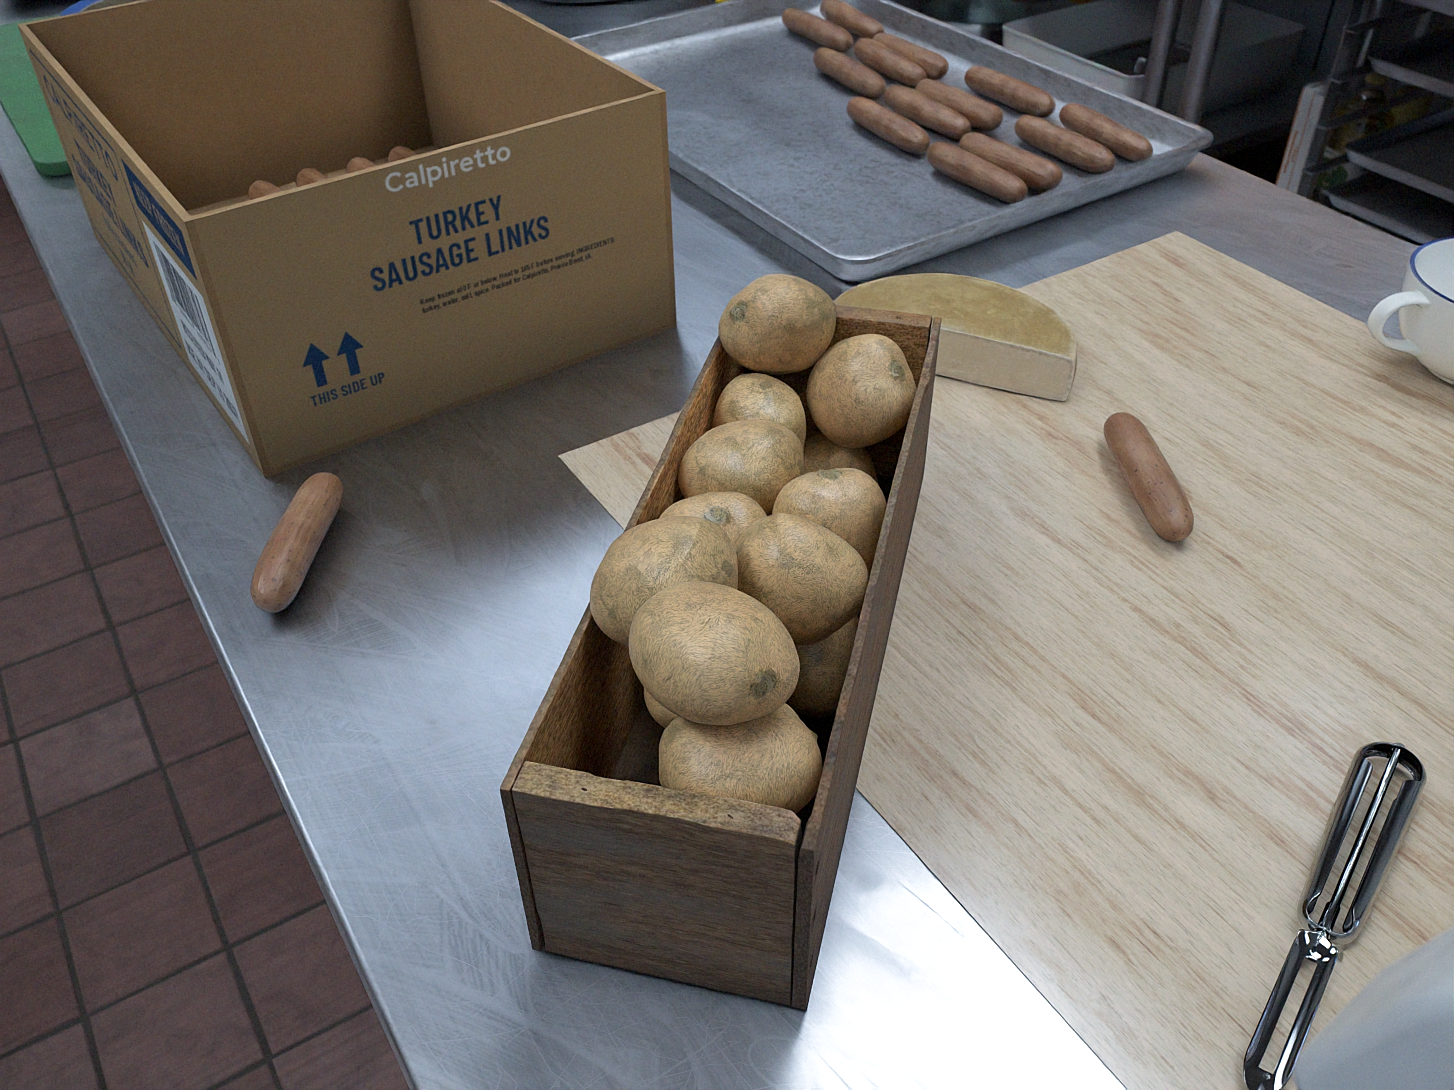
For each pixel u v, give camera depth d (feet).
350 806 1.573
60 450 7.271
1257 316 2.433
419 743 1.649
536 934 1.373
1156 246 2.659
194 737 5.577
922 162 2.993
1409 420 2.160
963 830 1.525
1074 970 1.380
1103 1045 1.314
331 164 2.989
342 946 4.767
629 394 2.270
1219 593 1.837
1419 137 7.056
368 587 1.885
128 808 5.284
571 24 3.823
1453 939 0.478
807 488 1.569
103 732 5.611
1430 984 0.445
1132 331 2.399
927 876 1.479
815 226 2.748
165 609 6.219
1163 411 2.194
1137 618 1.800
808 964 1.282
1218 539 1.930
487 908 1.456
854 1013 1.349
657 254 2.328
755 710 1.200
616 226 2.241
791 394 1.782
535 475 2.090
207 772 5.424
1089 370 2.298
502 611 1.839
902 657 1.750
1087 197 2.779
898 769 1.599
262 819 5.234
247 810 5.263
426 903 1.463
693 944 1.312
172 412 2.252
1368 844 1.499
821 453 1.847
